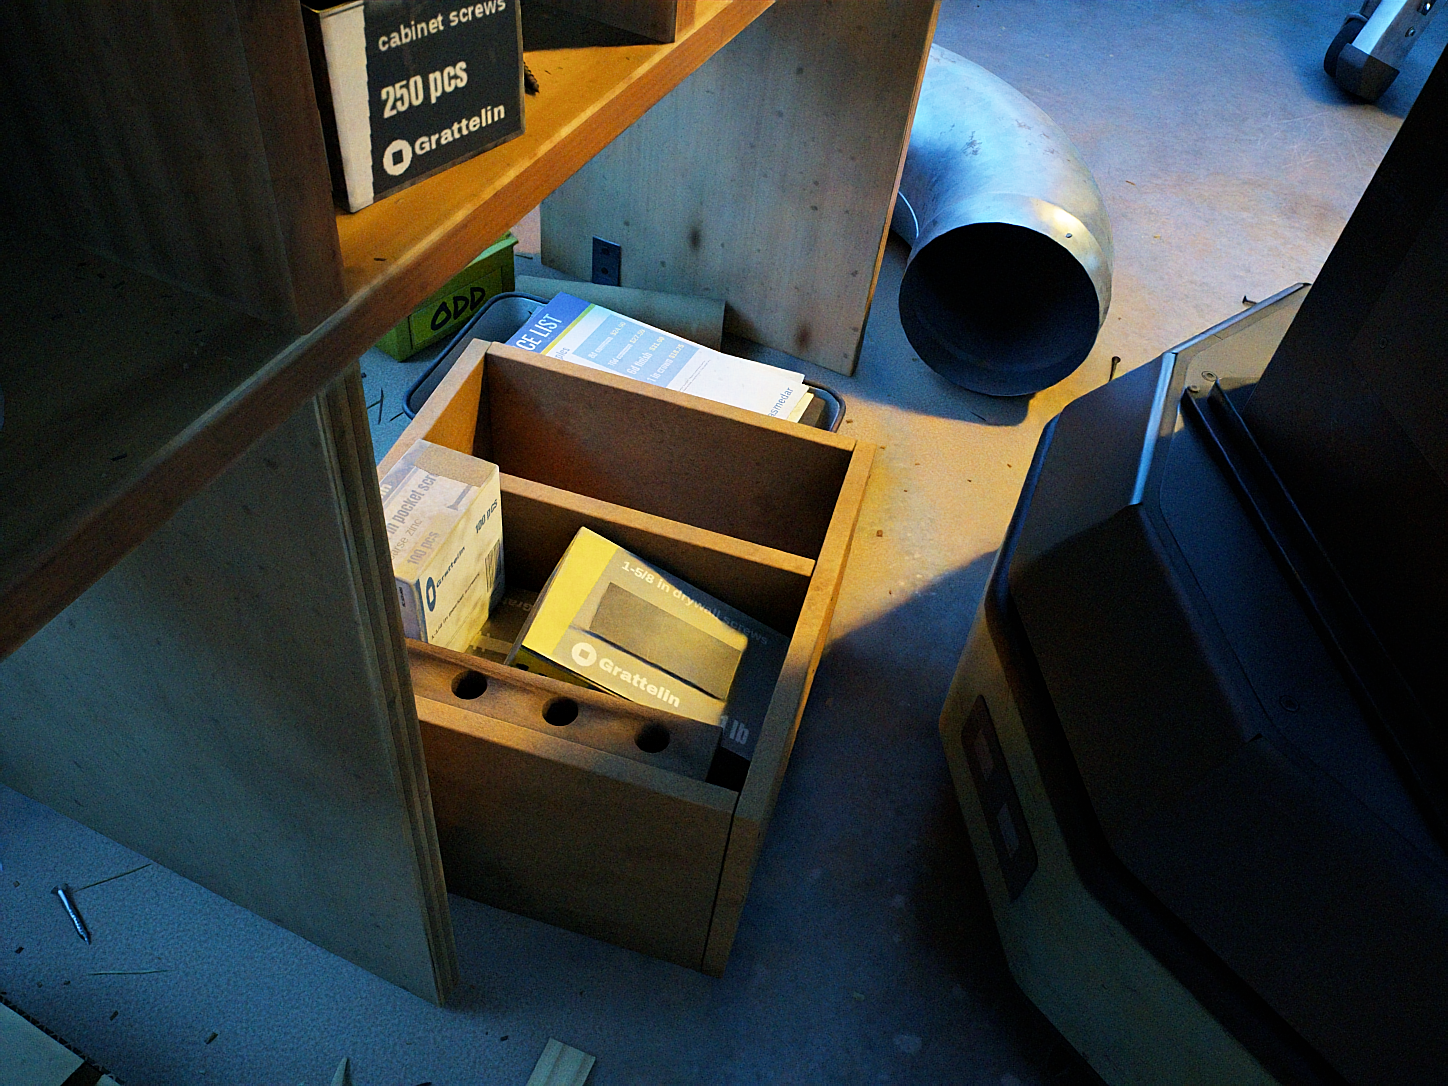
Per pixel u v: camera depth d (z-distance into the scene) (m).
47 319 0.282
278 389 0.286
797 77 0.840
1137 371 0.646
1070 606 0.555
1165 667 0.503
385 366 0.939
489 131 0.351
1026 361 1.024
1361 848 0.437
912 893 0.683
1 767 0.641
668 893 0.580
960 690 0.650
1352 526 0.494
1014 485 0.932
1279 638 0.497
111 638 0.461
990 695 0.607
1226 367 0.626
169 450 0.259
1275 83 1.508
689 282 1.001
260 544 0.365
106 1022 0.584
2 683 0.549
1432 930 0.424
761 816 0.511
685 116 0.897
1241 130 1.405
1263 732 0.463
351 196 0.322
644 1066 0.600
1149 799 0.488
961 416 0.981
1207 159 1.344
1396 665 0.469
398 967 0.589
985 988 0.649
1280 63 1.552
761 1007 0.628
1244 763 0.463
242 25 0.233
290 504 0.342
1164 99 1.437
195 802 0.549
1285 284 1.182
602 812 0.540
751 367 0.897
